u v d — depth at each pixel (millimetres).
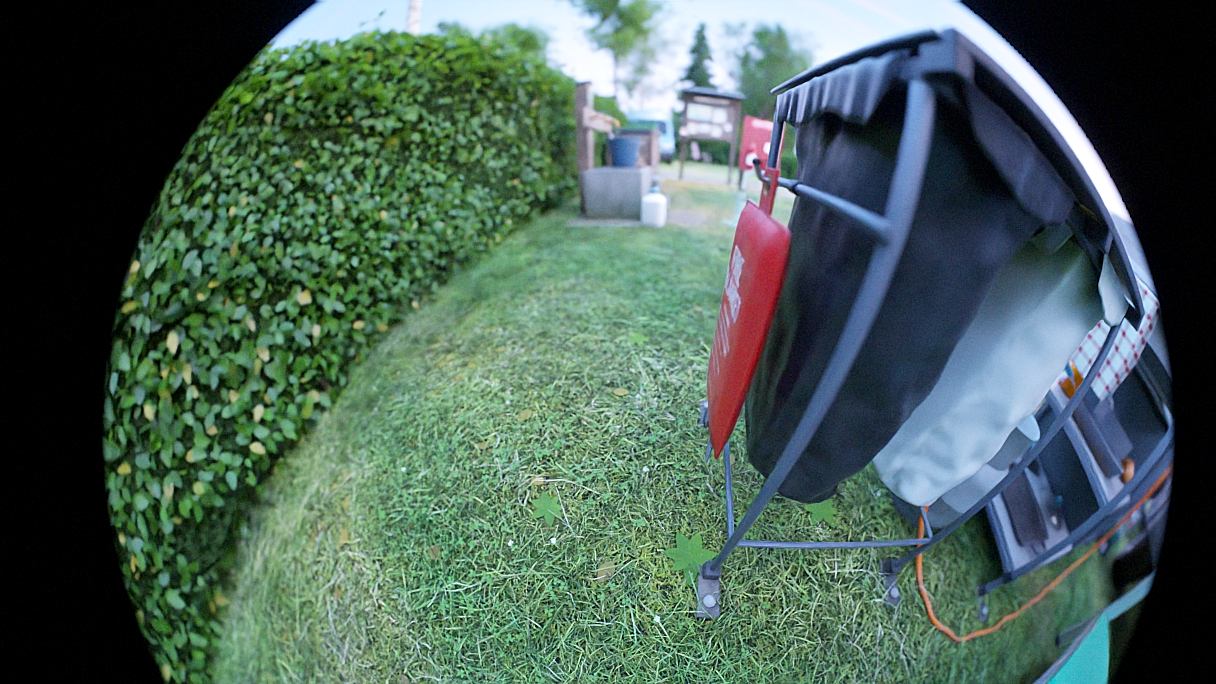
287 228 362
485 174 1186
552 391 786
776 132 242
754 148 3838
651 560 517
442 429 686
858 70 67
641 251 1491
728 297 315
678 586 487
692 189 3599
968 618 363
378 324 793
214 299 198
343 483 575
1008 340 159
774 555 496
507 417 726
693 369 826
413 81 418
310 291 526
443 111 701
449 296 1124
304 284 496
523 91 1118
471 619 429
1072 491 316
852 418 250
